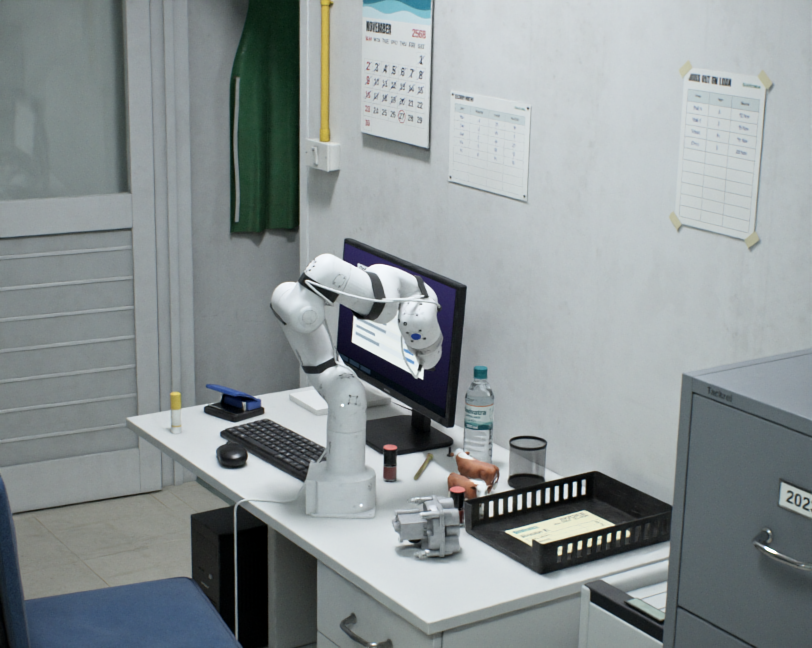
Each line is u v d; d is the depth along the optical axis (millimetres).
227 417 3698
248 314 5533
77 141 4813
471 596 2784
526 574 2882
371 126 3827
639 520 2986
